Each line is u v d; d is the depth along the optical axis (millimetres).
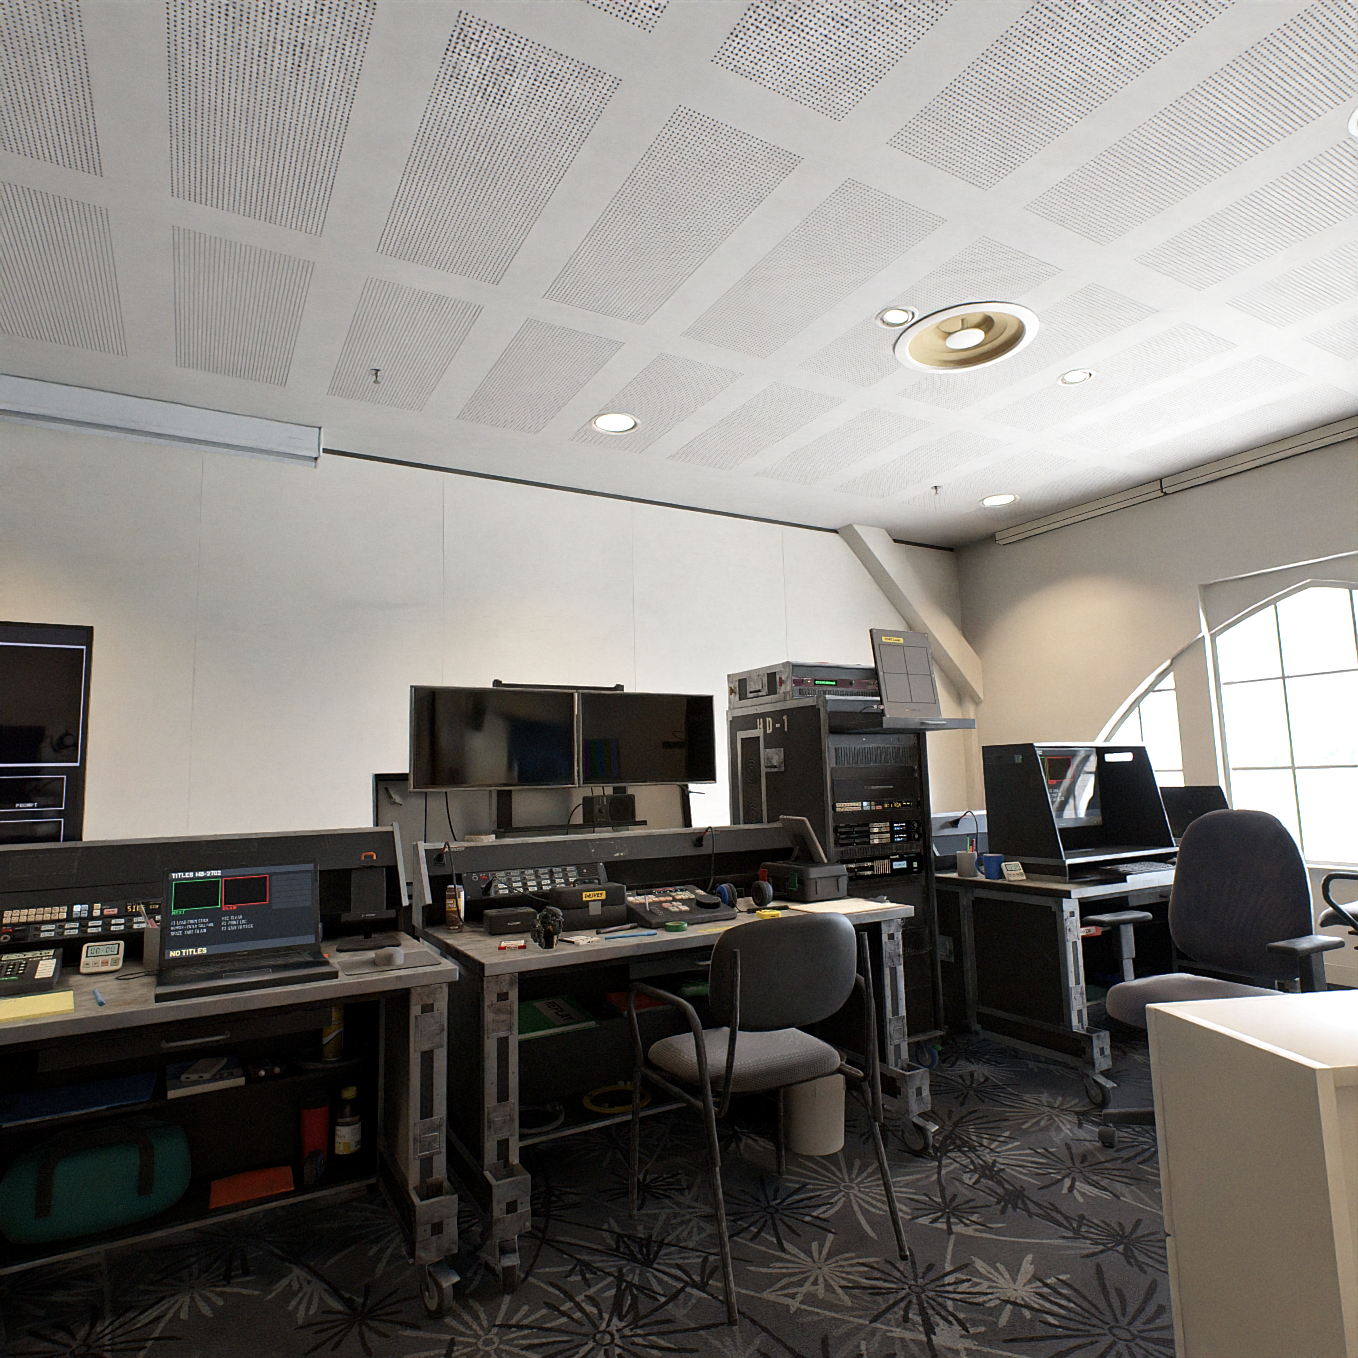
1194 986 2649
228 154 2440
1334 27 2120
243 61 2131
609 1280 2019
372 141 2406
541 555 5101
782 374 3861
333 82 2202
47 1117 1978
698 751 3623
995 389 4071
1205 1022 1379
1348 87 2311
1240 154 2551
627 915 2585
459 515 4875
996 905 3340
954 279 3156
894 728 3193
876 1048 2198
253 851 2427
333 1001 1945
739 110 2331
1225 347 3725
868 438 4620
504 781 3184
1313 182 2683
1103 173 2617
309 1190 2209
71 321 3273
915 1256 2085
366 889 2399
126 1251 2207
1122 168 2597
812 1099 2664
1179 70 2238
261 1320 1903
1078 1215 2255
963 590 6862
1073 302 3333
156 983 1873
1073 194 2708
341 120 2329
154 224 2730
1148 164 2583
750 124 2382
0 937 2044
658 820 3903
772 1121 2930
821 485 5343
